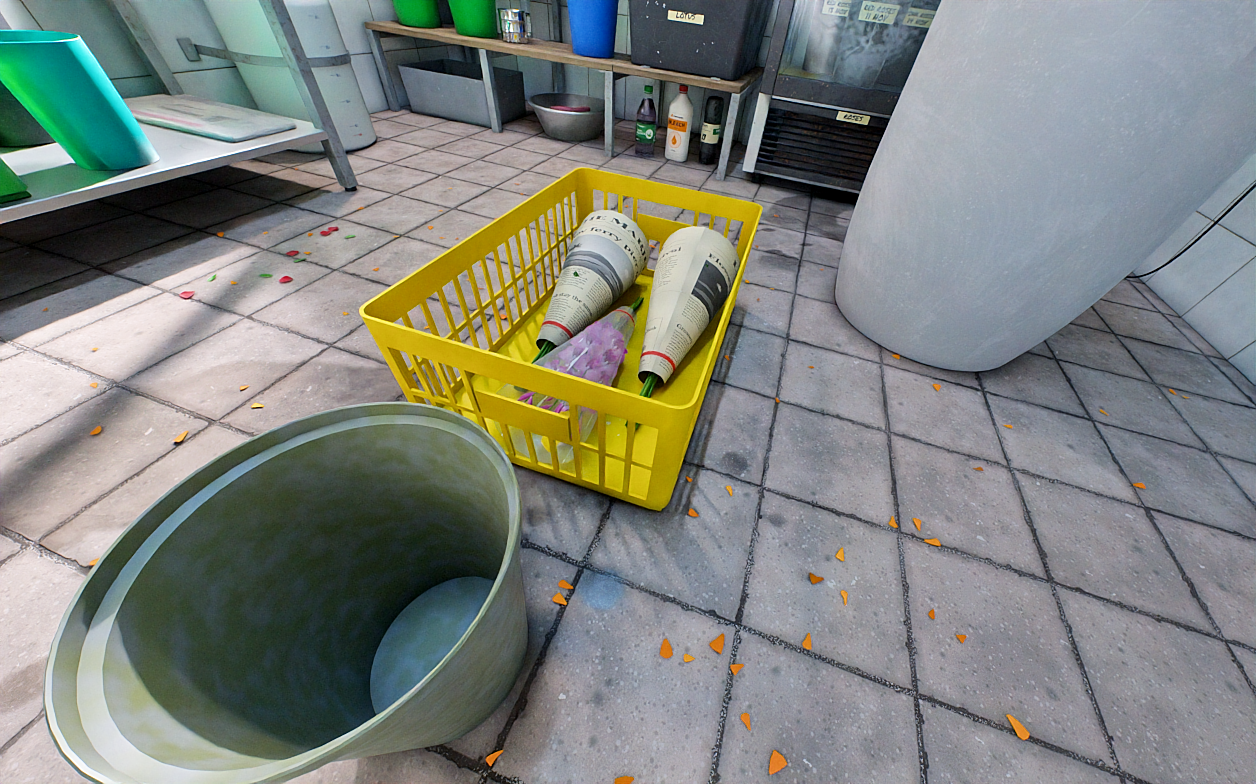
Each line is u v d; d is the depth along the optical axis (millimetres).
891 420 742
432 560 444
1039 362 916
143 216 994
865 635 483
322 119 1069
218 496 266
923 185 690
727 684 436
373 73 1721
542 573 498
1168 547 608
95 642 203
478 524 401
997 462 694
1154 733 442
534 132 1796
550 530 537
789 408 738
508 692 406
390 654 423
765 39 1730
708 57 1389
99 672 197
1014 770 409
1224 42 453
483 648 259
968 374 860
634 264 840
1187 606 546
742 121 1951
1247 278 1006
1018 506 635
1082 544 598
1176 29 459
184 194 1093
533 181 1391
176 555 247
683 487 602
